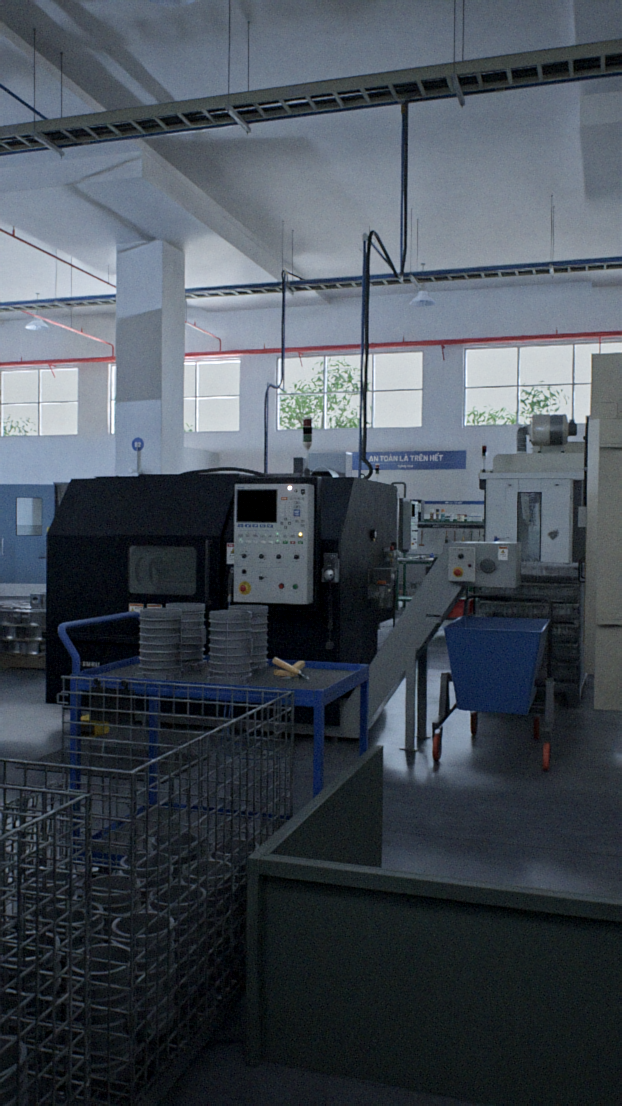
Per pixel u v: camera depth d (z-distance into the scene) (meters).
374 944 2.220
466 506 18.604
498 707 5.249
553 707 5.434
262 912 2.307
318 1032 2.267
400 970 2.202
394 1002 2.208
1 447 17.540
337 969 2.250
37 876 1.542
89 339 21.133
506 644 5.172
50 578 6.243
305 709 5.714
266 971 2.308
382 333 19.072
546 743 5.148
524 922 2.112
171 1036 2.049
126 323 14.319
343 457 13.057
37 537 17.158
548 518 11.442
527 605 7.296
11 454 17.476
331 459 13.110
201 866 2.613
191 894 2.433
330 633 5.656
